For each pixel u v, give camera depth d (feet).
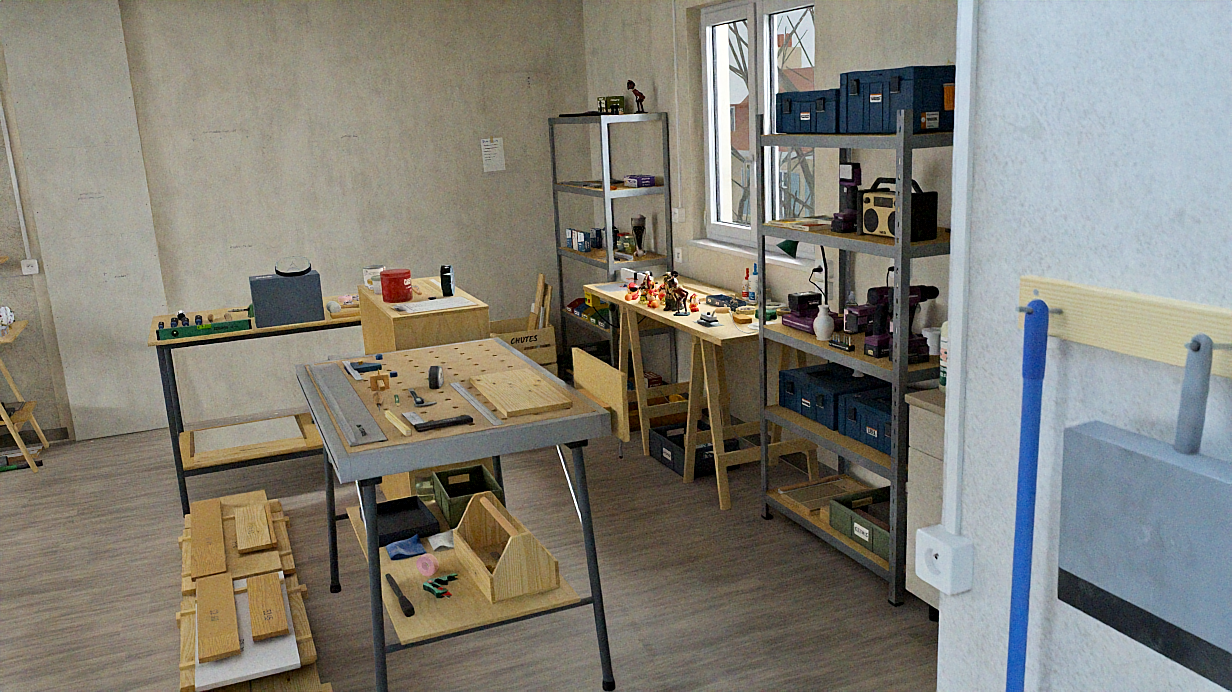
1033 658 4.589
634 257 19.207
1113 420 3.991
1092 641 4.248
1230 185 3.405
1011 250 4.374
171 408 14.764
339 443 8.864
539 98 21.557
